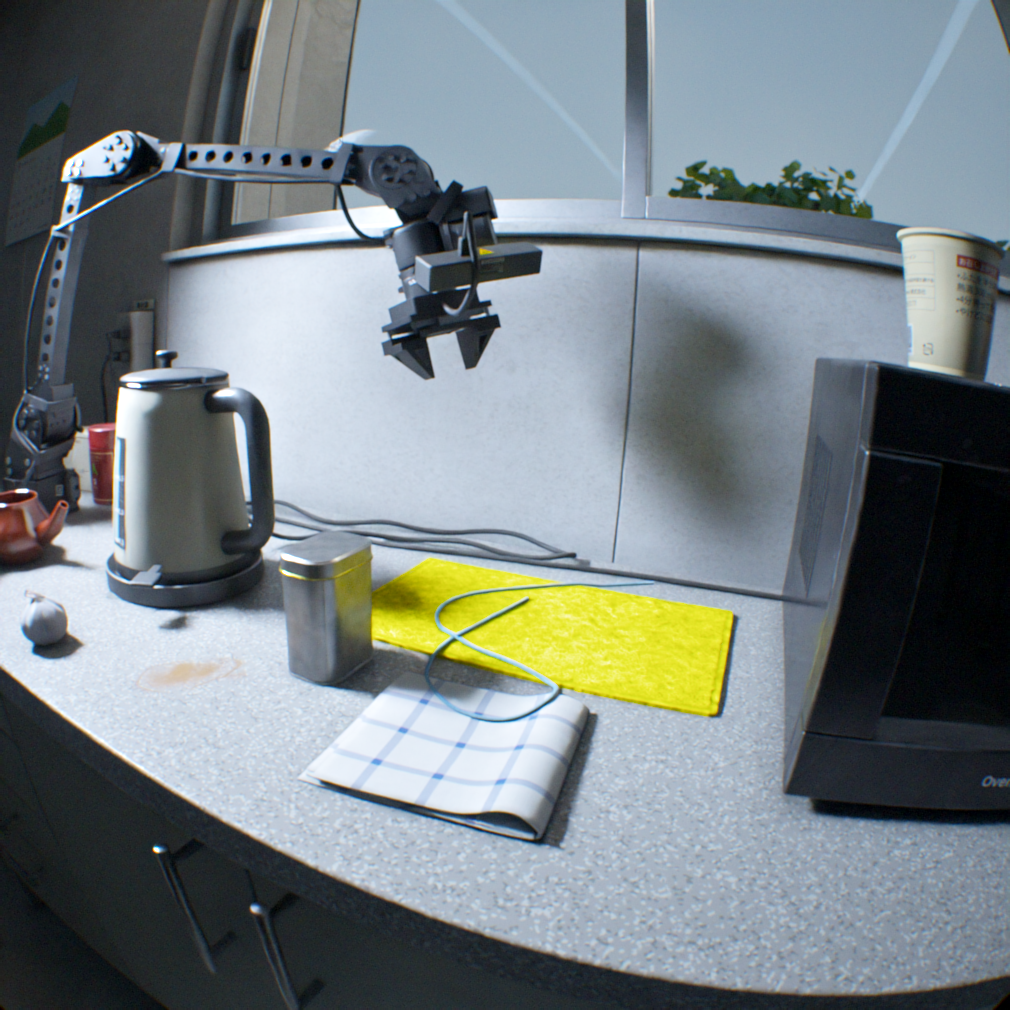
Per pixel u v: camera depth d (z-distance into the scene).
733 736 0.440
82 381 1.222
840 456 0.384
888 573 0.302
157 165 0.672
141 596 0.583
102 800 0.479
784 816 0.346
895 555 0.299
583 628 0.612
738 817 0.350
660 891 0.292
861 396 0.323
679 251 0.740
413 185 0.641
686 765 0.407
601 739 0.439
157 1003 0.775
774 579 0.776
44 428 0.757
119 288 1.122
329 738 0.420
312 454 1.003
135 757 0.361
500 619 0.623
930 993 0.180
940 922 0.225
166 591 0.585
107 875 0.544
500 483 0.892
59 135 1.147
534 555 0.799
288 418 1.008
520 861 0.317
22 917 0.842
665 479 0.806
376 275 0.899
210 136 1.027
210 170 0.683
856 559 0.308
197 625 0.563
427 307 0.662
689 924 0.266
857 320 0.674
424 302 0.660
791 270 0.693
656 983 0.235
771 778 0.386
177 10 0.950
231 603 0.619
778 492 0.754
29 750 0.541
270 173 0.676
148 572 0.567
